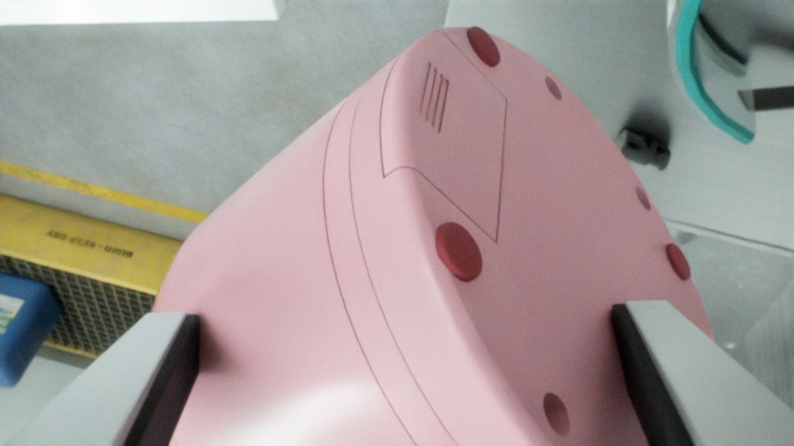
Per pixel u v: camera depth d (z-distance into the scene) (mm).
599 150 149
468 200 102
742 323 938
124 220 2421
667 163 517
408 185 95
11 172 2368
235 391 113
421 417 95
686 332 108
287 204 113
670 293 142
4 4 582
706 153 524
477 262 95
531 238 111
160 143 2092
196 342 118
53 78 1997
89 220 2436
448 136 106
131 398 99
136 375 104
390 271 94
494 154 114
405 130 99
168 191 2249
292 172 117
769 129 497
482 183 107
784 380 826
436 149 102
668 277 145
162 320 118
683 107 500
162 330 115
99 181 2294
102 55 1890
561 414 96
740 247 841
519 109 130
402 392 95
